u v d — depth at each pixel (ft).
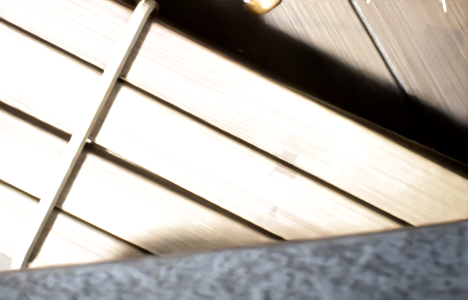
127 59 0.591
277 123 0.585
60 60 0.594
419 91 0.628
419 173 0.579
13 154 0.596
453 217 0.578
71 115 0.594
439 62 0.627
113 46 0.592
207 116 0.588
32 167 0.595
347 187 0.582
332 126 0.583
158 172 0.590
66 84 0.594
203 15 0.638
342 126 0.582
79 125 0.589
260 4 0.631
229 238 0.587
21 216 0.596
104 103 0.589
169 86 0.589
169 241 0.590
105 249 0.592
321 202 0.583
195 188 0.588
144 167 0.592
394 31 0.629
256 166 0.586
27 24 0.595
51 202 0.589
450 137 0.626
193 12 0.638
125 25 0.591
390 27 0.629
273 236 0.593
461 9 0.626
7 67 0.596
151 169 0.591
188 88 0.589
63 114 0.594
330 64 0.632
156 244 0.590
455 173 0.578
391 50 0.629
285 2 0.634
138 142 0.591
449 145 0.626
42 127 0.602
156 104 0.590
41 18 0.595
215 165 0.588
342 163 0.582
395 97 0.629
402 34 0.629
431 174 0.578
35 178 0.595
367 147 0.581
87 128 0.587
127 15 0.591
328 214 0.583
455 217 0.577
